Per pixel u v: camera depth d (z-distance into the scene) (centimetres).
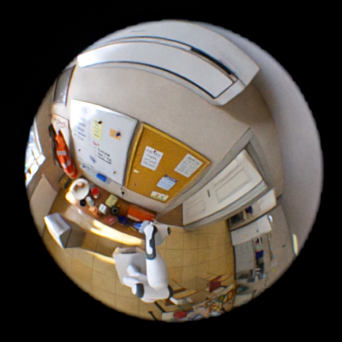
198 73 13.5
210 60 8.1
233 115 31.8
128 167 59.6
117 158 52.8
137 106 32.8
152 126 39.6
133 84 24.6
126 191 81.1
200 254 151.0
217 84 14.7
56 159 37.1
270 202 170.7
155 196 79.4
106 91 23.8
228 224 279.9
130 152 51.0
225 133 39.1
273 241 83.8
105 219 63.6
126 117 34.7
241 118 31.6
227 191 129.1
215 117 34.5
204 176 59.4
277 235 82.7
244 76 8.1
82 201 56.2
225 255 165.9
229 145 43.3
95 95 23.1
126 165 57.6
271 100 13.8
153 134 41.5
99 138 41.8
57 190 56.3
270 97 12.8
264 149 39.6
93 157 52.7
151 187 70.5
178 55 8.7
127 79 22.0
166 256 122.5
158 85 26.2
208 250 166.7
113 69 15.0
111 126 37.6
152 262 26.0
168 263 111.2
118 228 66.9
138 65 13.7
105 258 62.1
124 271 37.1
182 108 33.6
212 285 54.4
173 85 26.2
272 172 52.0
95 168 61.3
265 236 130.3
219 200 137.4
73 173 57.4
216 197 146.2
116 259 43.8
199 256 145.8
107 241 88.8
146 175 61.4
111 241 93.5
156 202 90.8
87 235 69.5
